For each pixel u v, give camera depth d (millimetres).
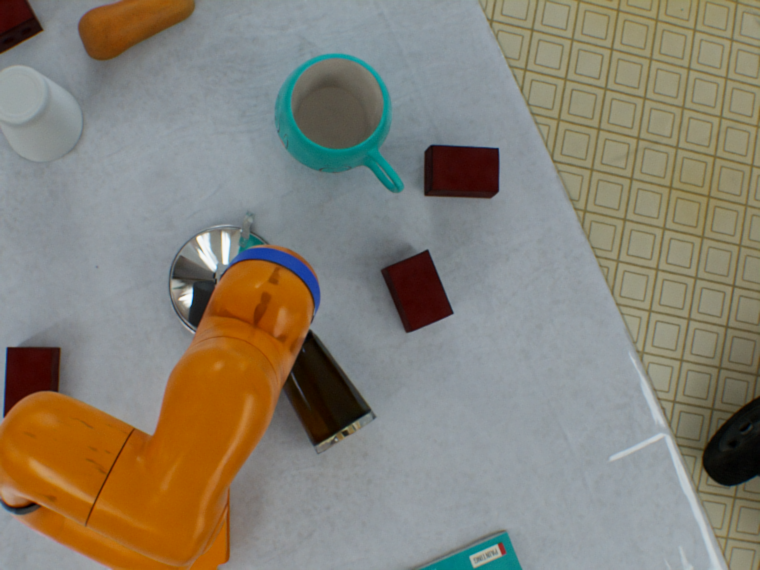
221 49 1269
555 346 1293
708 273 2090
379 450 1266
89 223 1243
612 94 2086
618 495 1293
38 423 773
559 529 1284
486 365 1284
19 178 1237
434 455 1272
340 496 1259
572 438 1290
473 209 1291
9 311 1229
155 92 1258
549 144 2068
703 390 2077
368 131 1242
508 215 1295
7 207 1234
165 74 1260
